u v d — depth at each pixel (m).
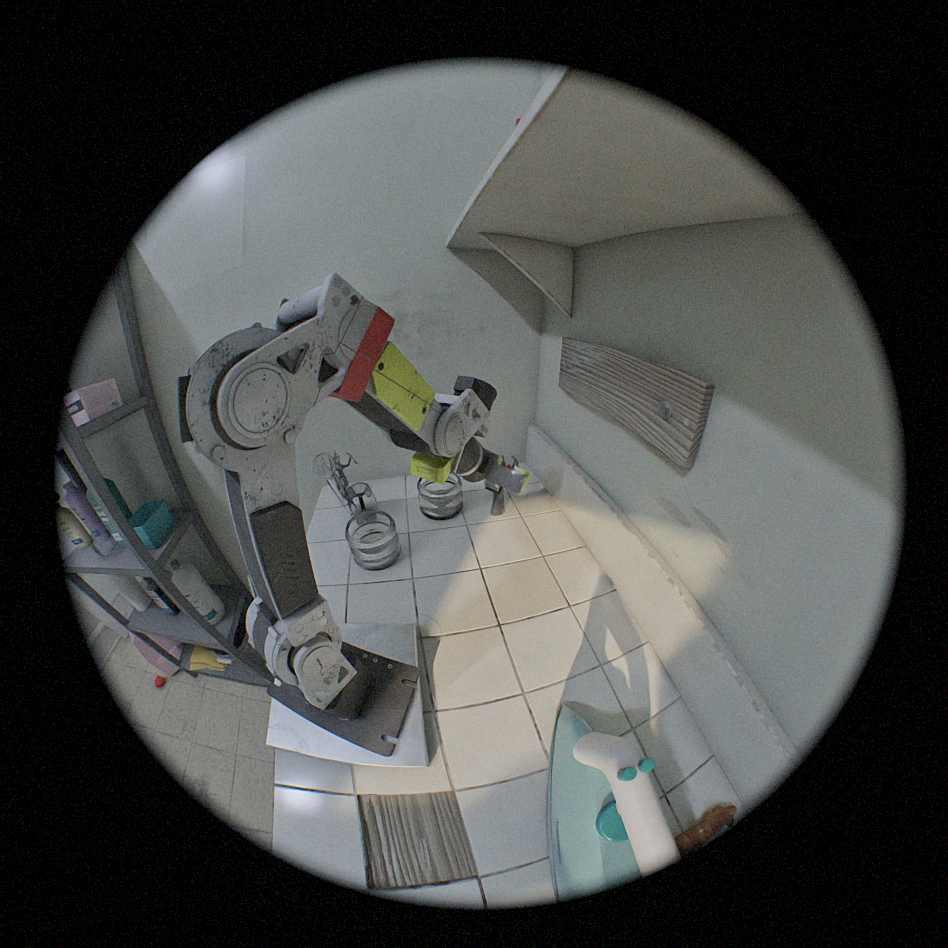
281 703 0.198
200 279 0.268
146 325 0.245
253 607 0.160
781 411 0.134
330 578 0.415
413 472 0.325
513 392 0.646
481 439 0.693
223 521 0.604
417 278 0.455
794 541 0.128
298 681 0.157
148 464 0.412
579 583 0.424
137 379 0.276
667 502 0.311
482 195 0.191
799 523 0.124
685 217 0.135
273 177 0.204
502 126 0.243
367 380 0.160
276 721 0.179
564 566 0.457
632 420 0.333
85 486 0.292
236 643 0.768
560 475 0.567
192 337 0.332
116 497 0.290
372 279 0.432
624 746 0.123
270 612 0.156
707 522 0.244
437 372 0.580
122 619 0.356
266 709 0.687
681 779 0.127
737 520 0.201
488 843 0.105
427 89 0.157
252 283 0.337
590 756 0.136
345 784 0.147
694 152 0.051
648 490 0.346
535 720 0.242
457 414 0.274
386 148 0.243
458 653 0.326
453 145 0.268
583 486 0.485
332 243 0.356
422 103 0.180
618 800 0.084
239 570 0.712
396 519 0.553
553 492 0.607
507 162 0.120
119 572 0.269
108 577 0.329
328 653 0.176
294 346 0.108
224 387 0.081
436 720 0.242
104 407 0.192
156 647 0.479
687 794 0.108
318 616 0.169
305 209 0.284
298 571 0.154
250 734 0.548
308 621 0.160
